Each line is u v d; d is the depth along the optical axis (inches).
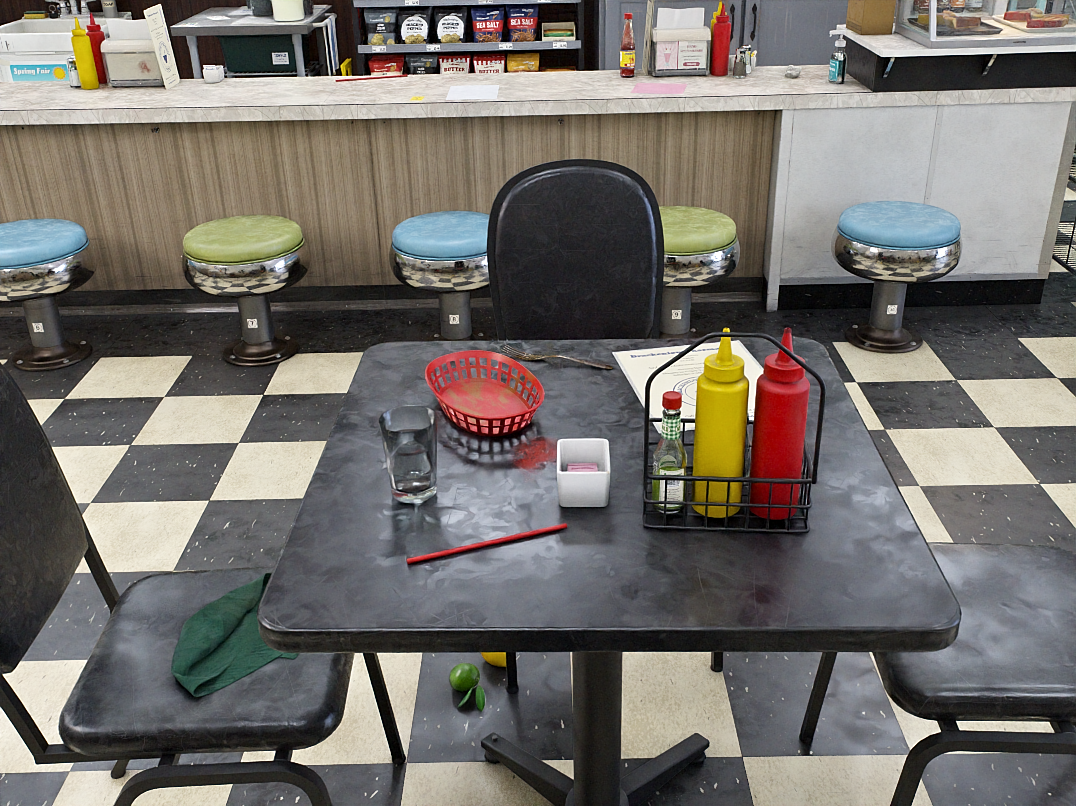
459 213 139.02
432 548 49.85
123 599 65.25
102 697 57.50
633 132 144.74
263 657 60.02
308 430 122.44
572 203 86.44
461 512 52.53
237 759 77.89
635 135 144.92
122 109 138.04
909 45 134.98
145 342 145.93
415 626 44.82
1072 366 133.16
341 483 55.22
